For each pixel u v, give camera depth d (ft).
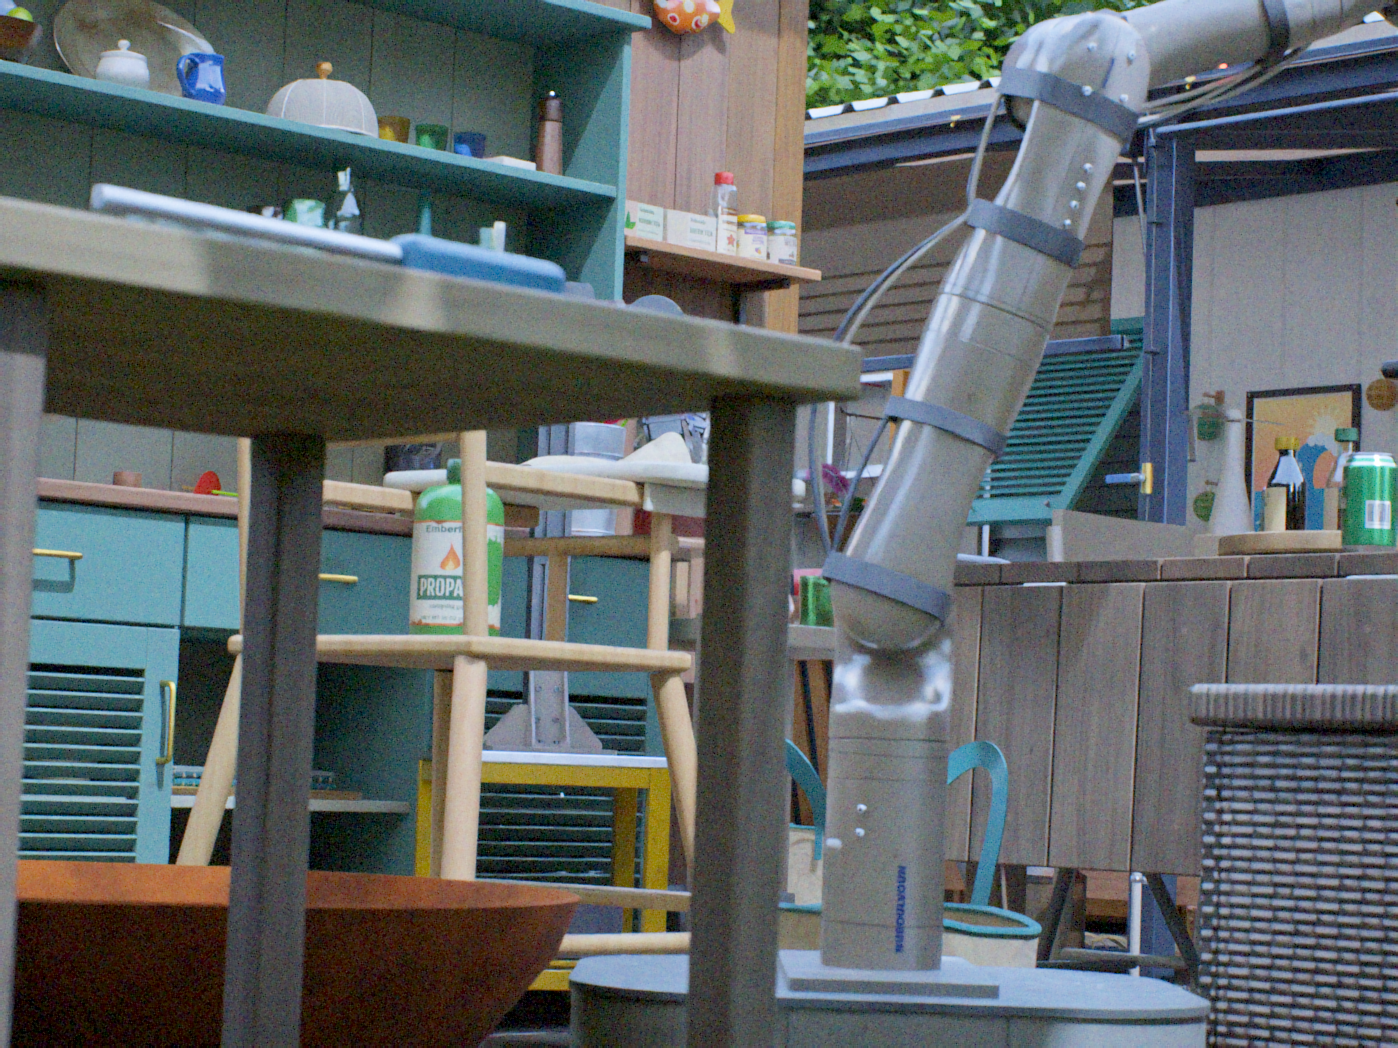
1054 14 106.857
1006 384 7.890
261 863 5.423
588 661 10.989
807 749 27.304
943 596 7.850
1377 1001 7.718
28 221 3.738
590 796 19.176
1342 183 34.547
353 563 17.218
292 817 5.464
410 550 17.490
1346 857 7.816
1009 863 13.295
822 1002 7.198
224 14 18.494
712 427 4.699
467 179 19.023
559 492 10.924
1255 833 8.019
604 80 19.614
